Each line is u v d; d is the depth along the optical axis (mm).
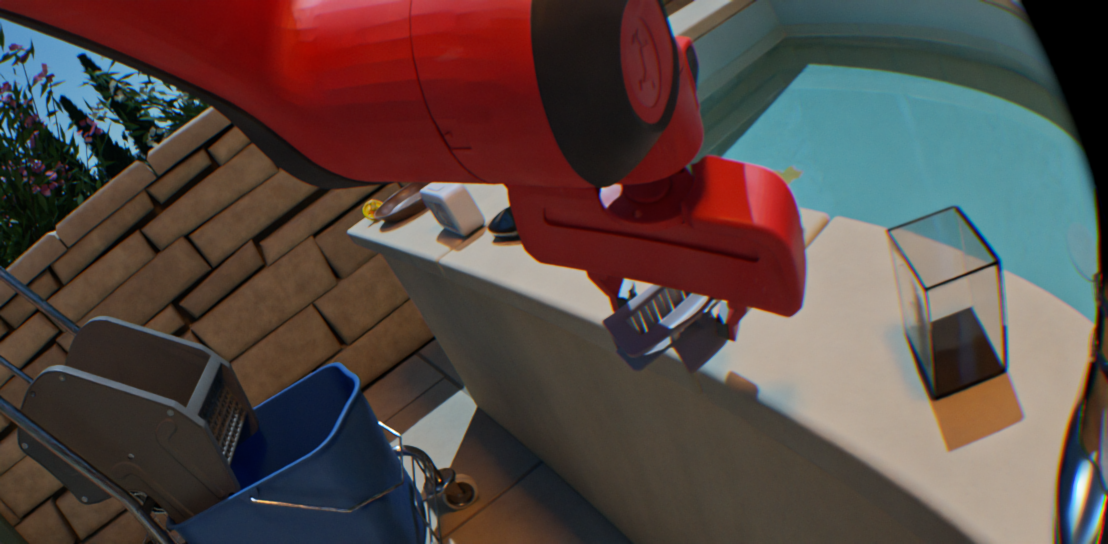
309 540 1123
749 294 288
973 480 160
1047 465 100
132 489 1174
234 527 1135
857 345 292
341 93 230
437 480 1354
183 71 226
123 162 32833
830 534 354
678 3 1689
